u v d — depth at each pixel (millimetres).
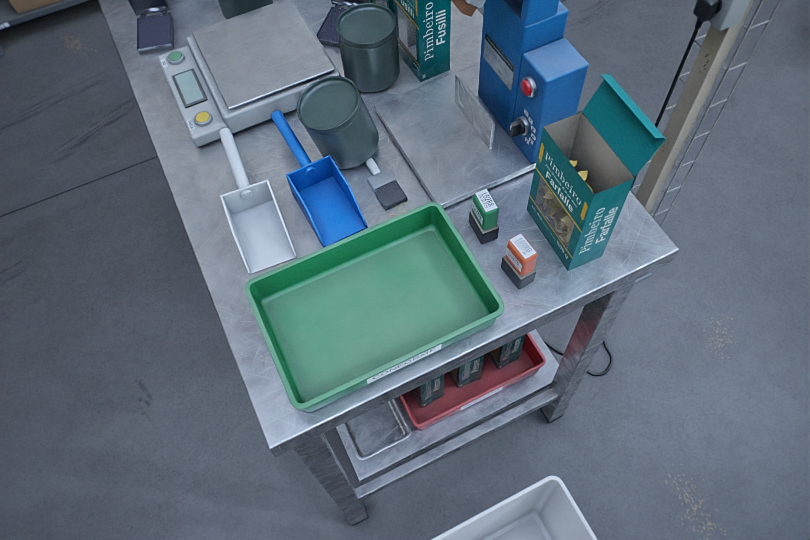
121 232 2091
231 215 1018
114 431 1763
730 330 1832
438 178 1022
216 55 1121
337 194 1034
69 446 1748
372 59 1077
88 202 2158
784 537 1560
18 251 2072
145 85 1179
